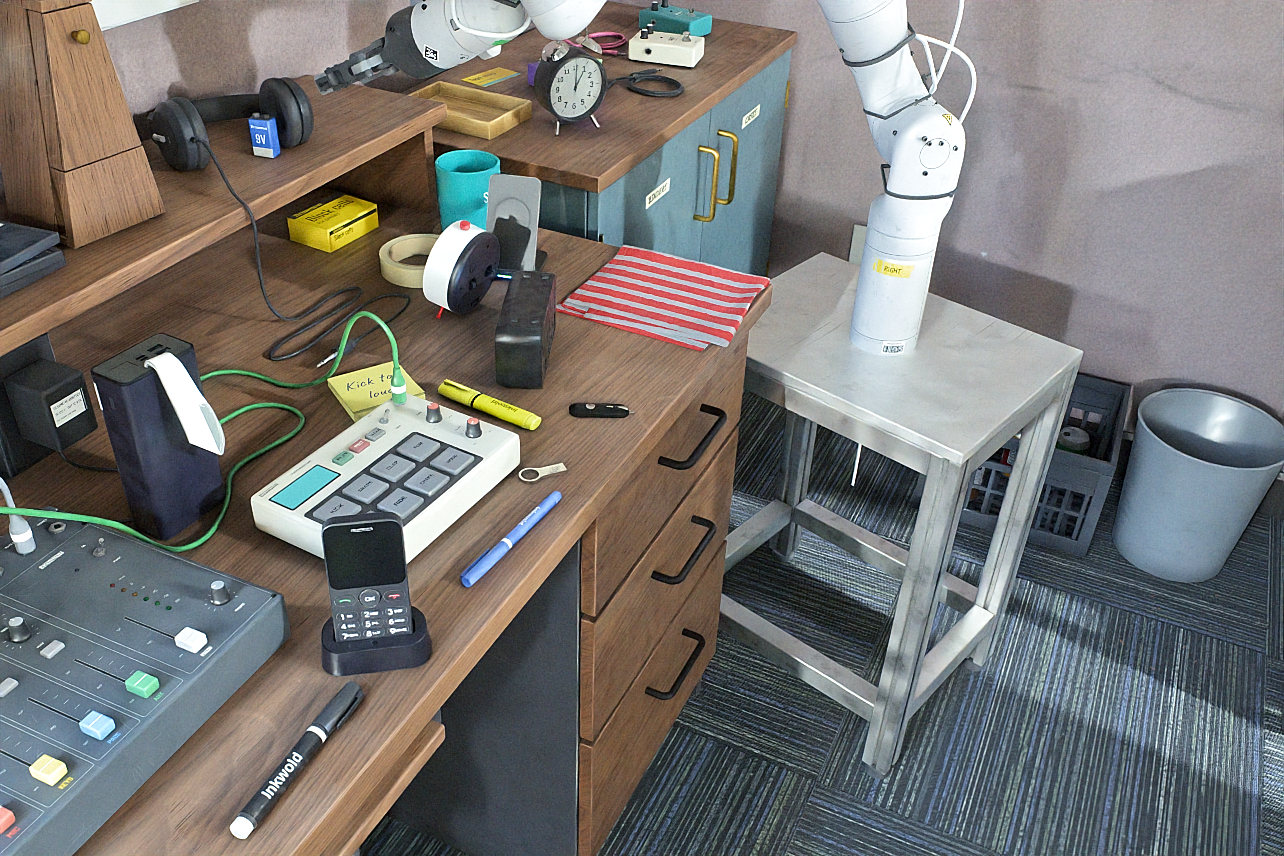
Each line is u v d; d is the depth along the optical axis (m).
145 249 1.112
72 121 1.052
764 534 1.978
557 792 1.407
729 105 1.914
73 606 0.844
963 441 1.375
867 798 1.680
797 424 1.940
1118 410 2.266
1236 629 2.001
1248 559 2.159
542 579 0.991
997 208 2.206
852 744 1.762
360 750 0.804
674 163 1.761
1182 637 1.980
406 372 1.216
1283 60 1.875
